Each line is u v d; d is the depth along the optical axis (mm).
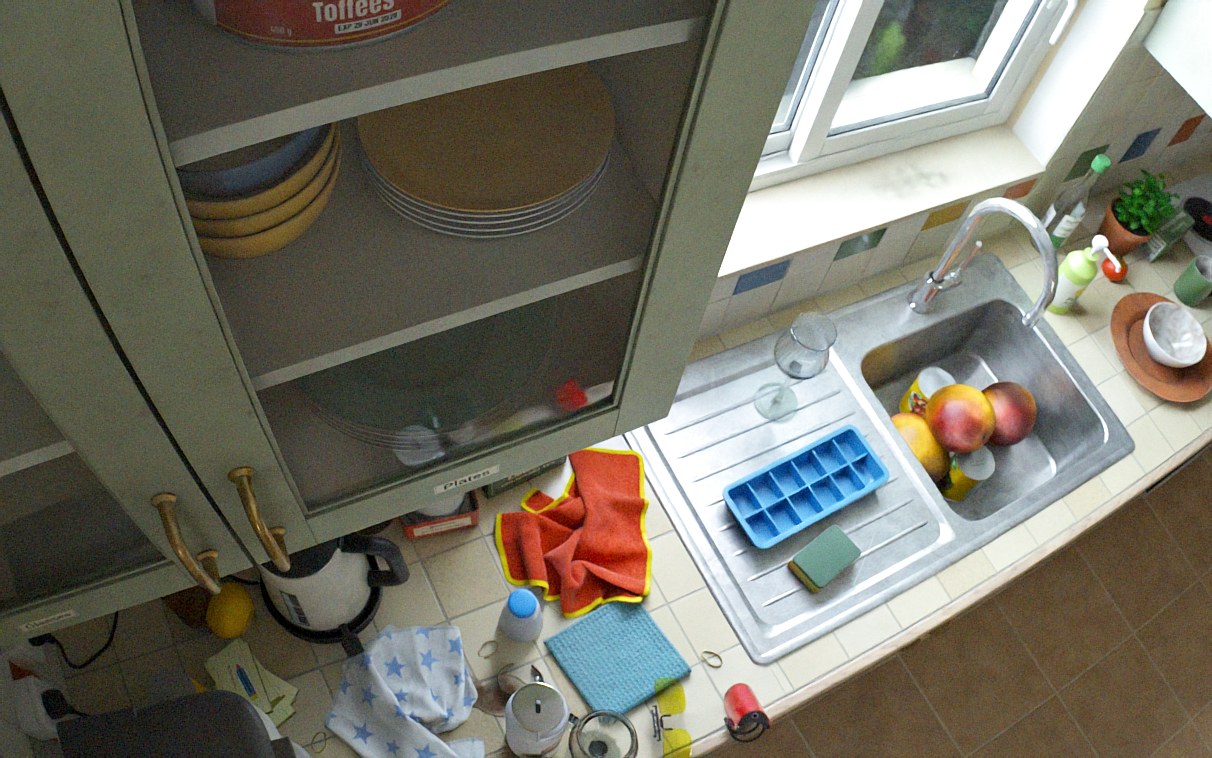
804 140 1536
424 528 1248
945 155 1740
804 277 1625
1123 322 1837
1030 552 1500
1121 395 1749
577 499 1340
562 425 814
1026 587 2456
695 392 1540
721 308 1555
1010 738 2176
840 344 1662
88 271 380
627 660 1240
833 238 1549
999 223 1905
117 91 320
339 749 1063
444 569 1261
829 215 1577
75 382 429
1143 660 2384
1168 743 2237
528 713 937
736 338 1621
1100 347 1810
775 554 1405
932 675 2246
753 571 1380
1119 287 1925
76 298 387
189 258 417
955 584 1435
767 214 1546
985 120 1795
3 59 272
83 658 1009
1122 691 2314
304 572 1000
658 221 633
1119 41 1545
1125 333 1823
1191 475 2817
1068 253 1947
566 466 1407
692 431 1500
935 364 1903
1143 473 1650
